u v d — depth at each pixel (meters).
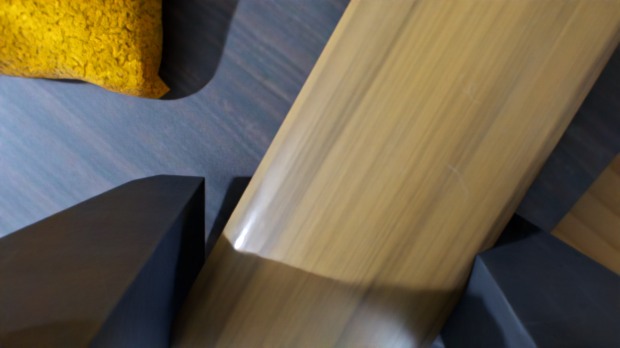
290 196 0.080
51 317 0.056
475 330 0.079
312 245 0.081
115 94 0.115
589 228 0.118
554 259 0.082
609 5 0.076
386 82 0.078
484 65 0.077
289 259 0.081
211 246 0.118
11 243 0.072
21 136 0.116
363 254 0.081
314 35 0.113
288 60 0.113
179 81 0.114
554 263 0.080
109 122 0.116
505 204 0.080
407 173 0.079
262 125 0.115
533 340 0.060
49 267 0.067
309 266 0.081
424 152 0.079
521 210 0.116
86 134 0.116
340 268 0.081
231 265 0.081
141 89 0.108
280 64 0.113
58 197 0.118
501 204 0.079
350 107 0.078
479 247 0.081
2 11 0.094
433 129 0.078
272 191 0.080
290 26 0.112
